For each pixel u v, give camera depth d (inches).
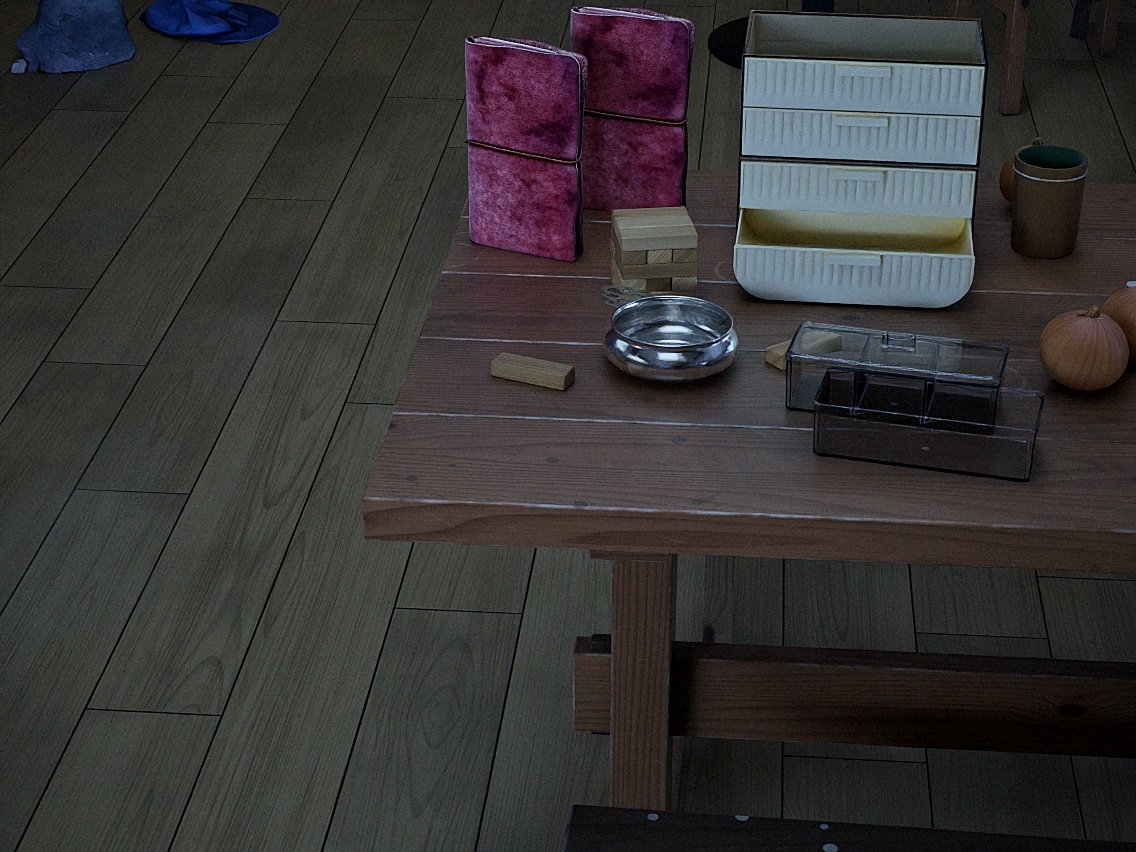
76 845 105.79
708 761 111.83
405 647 121.01
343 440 142.33
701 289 89.83
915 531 73.42
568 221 91.67
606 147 95.93
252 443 141.94
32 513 133.93
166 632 122.29
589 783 110.19
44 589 126.24
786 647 94.90
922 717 94.46
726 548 74.29
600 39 93.89
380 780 110.38
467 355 84.35
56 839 106.19
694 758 112.05
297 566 128.53
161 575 127.61
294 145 190.04
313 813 108.01
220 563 128.81
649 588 89.67
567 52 89.10
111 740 113.33
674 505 74.17
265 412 145.78
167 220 175.06
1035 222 91.96
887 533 73.54
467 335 85.93
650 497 74.64
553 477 75.87
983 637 122.00
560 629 122.64
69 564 128.68
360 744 113.06
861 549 73.89
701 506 74.11
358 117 196.32
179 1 220.55
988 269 91.69
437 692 117.20
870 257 86.96
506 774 110.84
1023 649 120.95
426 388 81.87
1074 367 80.26
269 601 125.15
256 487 136.83
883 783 110.24
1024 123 195.27
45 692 117.13
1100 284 90.36
